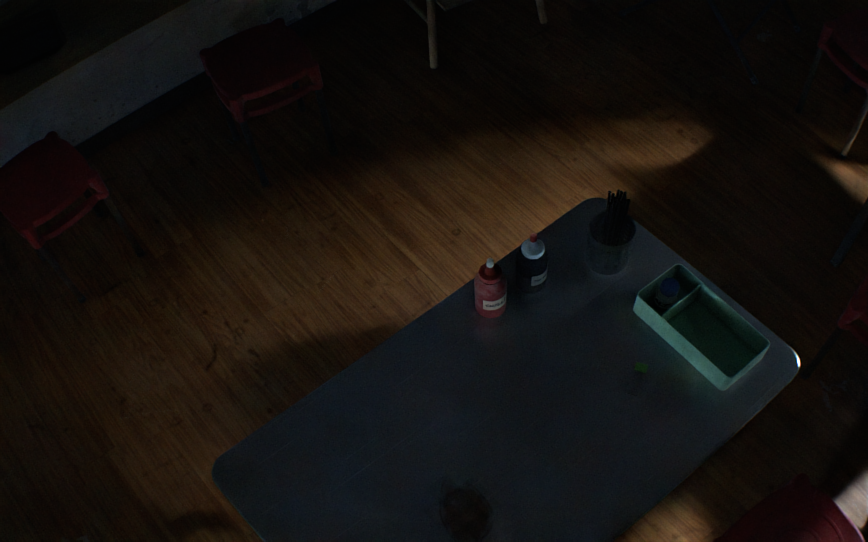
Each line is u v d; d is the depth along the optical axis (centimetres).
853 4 340.0
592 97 316.5
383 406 178.6
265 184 302.1
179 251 291.5
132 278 287.0
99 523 241.8
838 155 297.0
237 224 295.8
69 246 295.7
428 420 176.4
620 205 172.1
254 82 266.8
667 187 293.4
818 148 299.1
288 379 264.3
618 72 322.6
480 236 287.3
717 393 175.1
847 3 340.4
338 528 165.3
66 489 247.9
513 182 298.1
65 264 291.8
